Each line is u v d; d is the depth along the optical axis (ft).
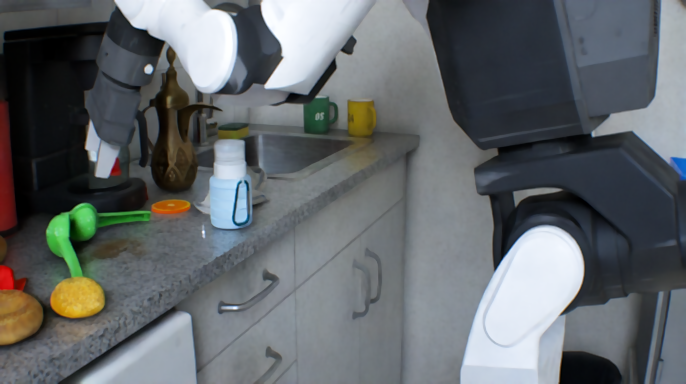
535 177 2.362
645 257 2.209
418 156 6.825
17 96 3.780
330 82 7.023
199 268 3.131
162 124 4.459
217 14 2.157
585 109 2.147
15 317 2.243
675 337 4.937
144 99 5.609
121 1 2.662
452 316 7.015
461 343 7.034
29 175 3.862
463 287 6.910
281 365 4.380
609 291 2.351
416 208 6.938
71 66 3.779
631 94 2.077
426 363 7.229
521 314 2.391
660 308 4.943
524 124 2.264
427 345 7.184
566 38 2.070
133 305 2.681
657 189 2.137
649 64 2.050
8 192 3.420
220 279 3.572
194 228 3.716
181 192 4.484
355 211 5.520
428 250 6.976
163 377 2.885
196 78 2.221
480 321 2.513
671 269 2.187
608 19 2.025
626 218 2.212
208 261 3.213
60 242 3.053
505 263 2.422
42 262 3.114
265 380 3.838
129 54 2.807
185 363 3.055
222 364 3.642
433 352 7.174
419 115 6.740
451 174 6.733
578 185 2.284
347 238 5.390
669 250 2.153
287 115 7.278
